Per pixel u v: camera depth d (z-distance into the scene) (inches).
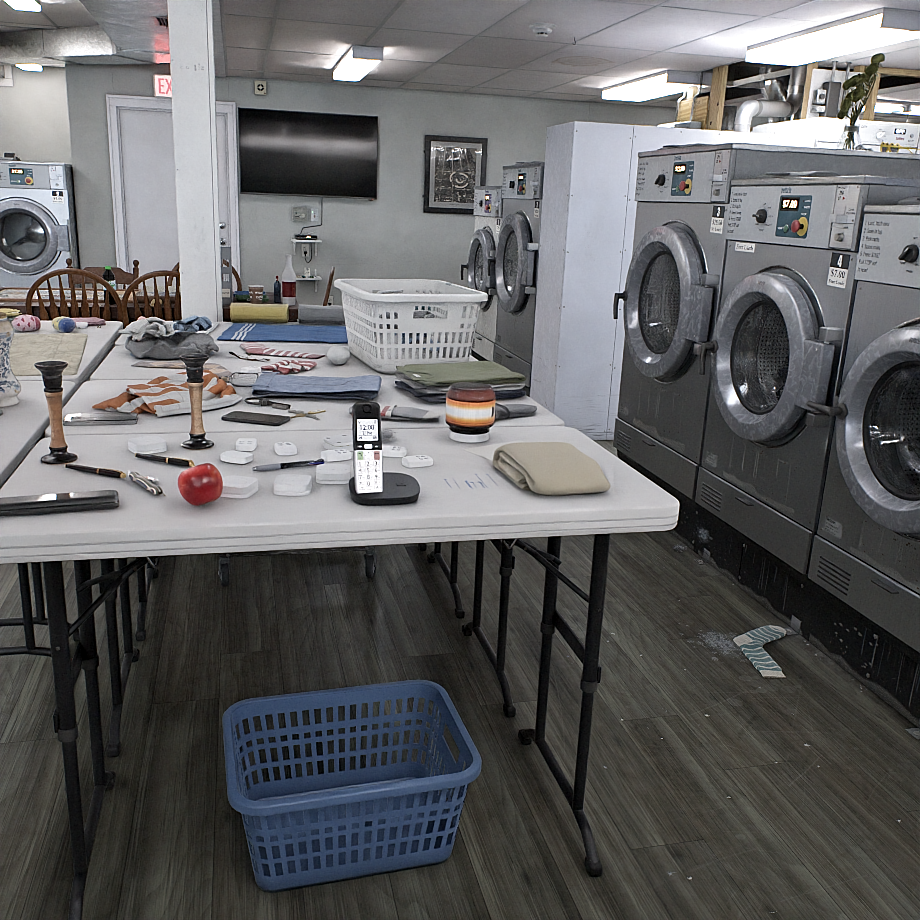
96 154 305.42
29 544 54.75
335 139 318.28
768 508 123.20
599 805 83.89
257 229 324.25
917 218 94.54
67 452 69.30
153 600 121.93
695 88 258.86
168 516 58.38
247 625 115.98
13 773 84.99
